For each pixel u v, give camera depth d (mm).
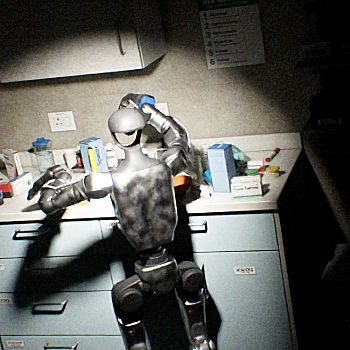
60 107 3551
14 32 3127
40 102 3570
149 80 3387
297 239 3087
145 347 2864
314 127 3055
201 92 3341
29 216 3070
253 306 2959
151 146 3471
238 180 2866
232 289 2958
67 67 3117
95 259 3080
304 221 3251
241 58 3235
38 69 3155
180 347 3114
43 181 2859
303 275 3155
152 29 3162
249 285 2932
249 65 3243
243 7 3160
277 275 2885
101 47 3047
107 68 3071
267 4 3136
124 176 2594
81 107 3522
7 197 3276
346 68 3139
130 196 2607
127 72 3402
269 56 3207
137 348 2849
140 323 2809
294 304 2952
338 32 3099
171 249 2970
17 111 3619
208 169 3209
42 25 3083
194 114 3385
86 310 3177
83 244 3071
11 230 3141
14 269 3204
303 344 3062
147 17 3117
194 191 2933
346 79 3155
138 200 2620
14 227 3132
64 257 3117
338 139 3249
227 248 2903
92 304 3159
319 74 3163
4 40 3151
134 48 3011
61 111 3557
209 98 3341
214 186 2931
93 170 3248
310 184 3352
